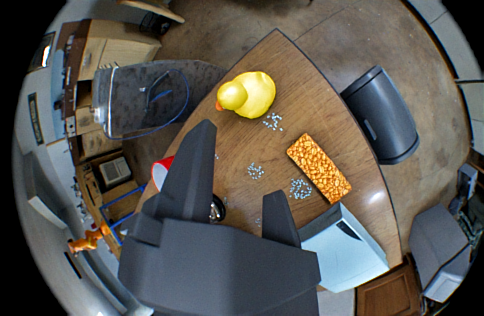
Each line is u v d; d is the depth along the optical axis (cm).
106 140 158.7
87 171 134.6
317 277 6.8
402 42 44.6
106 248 243.2
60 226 103.6
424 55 37.6
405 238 75.1
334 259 21.0
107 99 31.3
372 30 52.8
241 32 86.5
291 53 19.7
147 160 172.8
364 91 35.9
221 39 93.2
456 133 36.6
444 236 29.4
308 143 21.5
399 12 32.8
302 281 5.0
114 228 138.8
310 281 5.7
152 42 104.6
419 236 54.7
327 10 59.9
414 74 48.9
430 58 34.9
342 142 20.7
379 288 68.6
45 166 73.4
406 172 68.9
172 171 6.3
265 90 20.1
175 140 33.9
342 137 20.5
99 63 68.7
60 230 99.0
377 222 20.9
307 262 6.5
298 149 22.3
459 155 36.9
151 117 50.4
